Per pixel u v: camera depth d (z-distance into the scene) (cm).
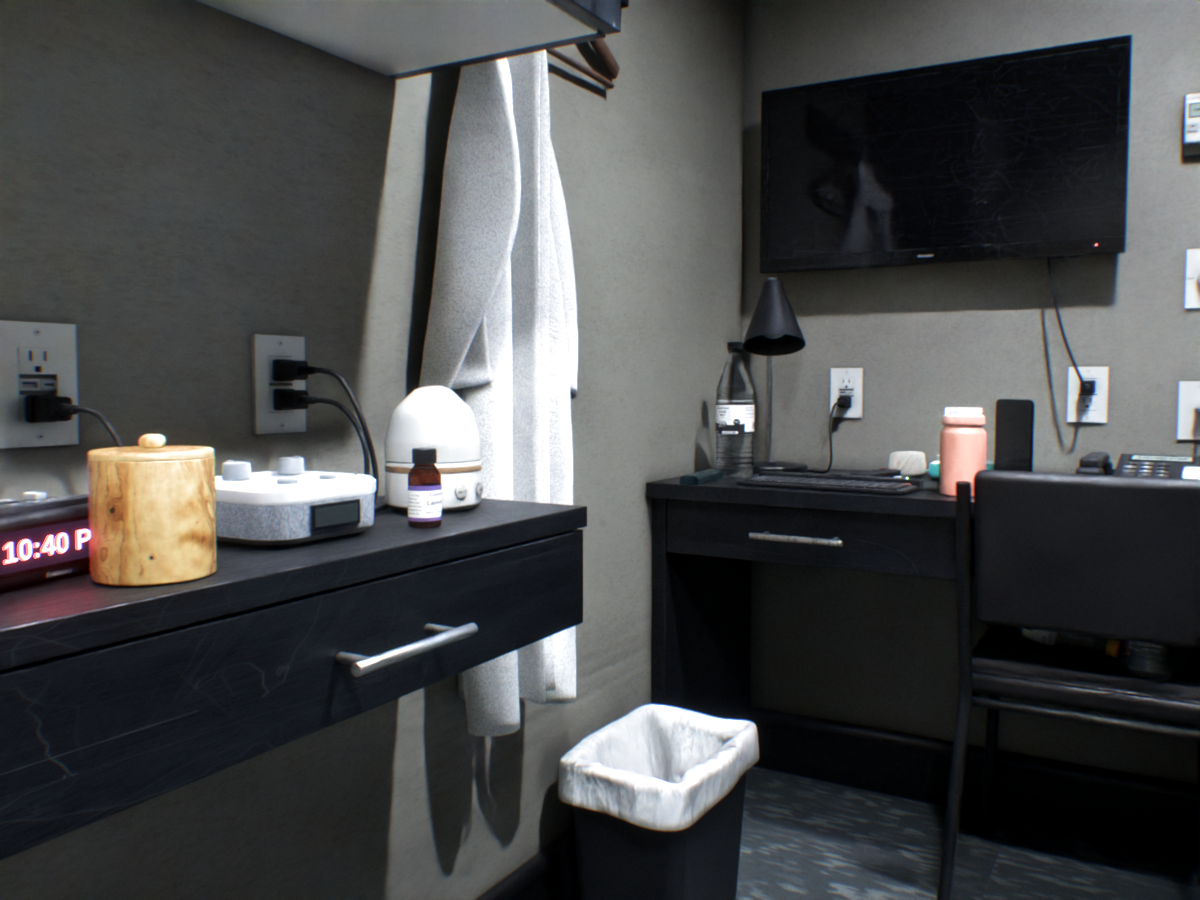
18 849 58.3
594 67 166.5
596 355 169.9
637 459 184.2
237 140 103.6
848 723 218.8
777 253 214.7
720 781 154.6
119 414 92.9
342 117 116.6
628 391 180.4
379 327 123.1
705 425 211.0
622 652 181.3
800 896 171.3
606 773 149.9
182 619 67.4
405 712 129.5
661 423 192.6
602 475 173.0
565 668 141.6
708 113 207.6
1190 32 180.6
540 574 106.4
